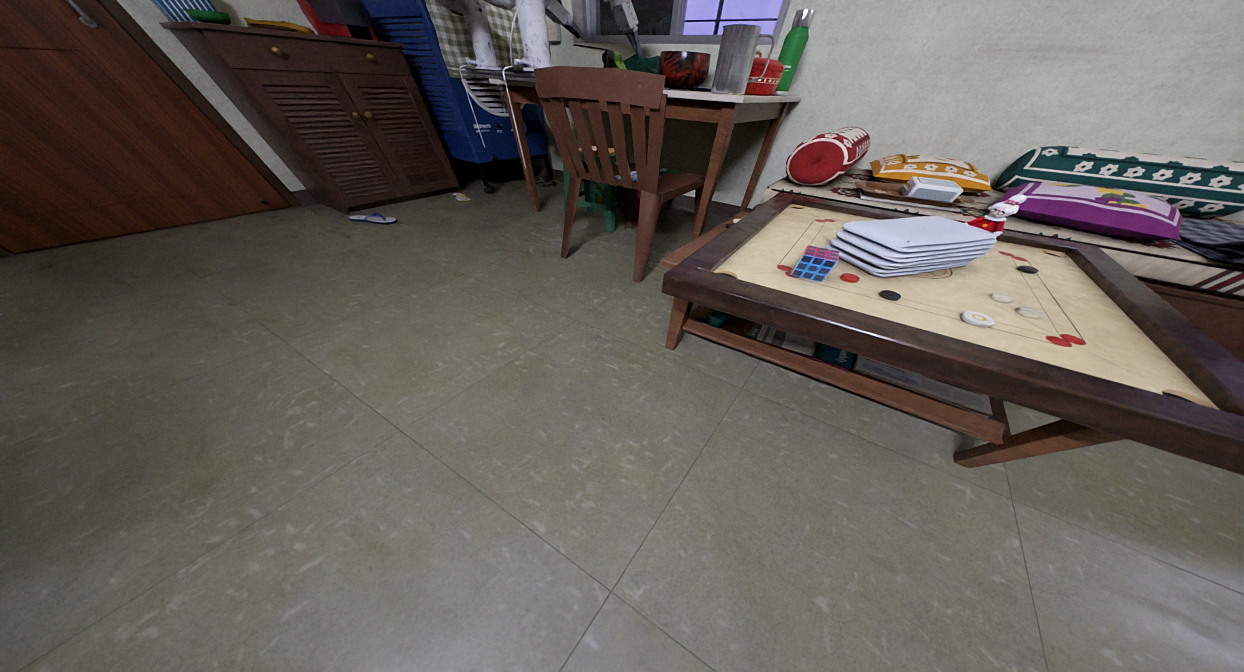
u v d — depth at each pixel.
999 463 0.732
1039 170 1.084
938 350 0.401
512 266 1.369
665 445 0.727
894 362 0.439
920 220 0.627
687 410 0.808
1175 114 1.008
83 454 0.648
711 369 0.929
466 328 1.024
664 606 0.503
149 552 0.527
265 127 1.449
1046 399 0.375
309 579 0.509
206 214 1.566
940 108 1.247
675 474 0.674
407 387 0.824
